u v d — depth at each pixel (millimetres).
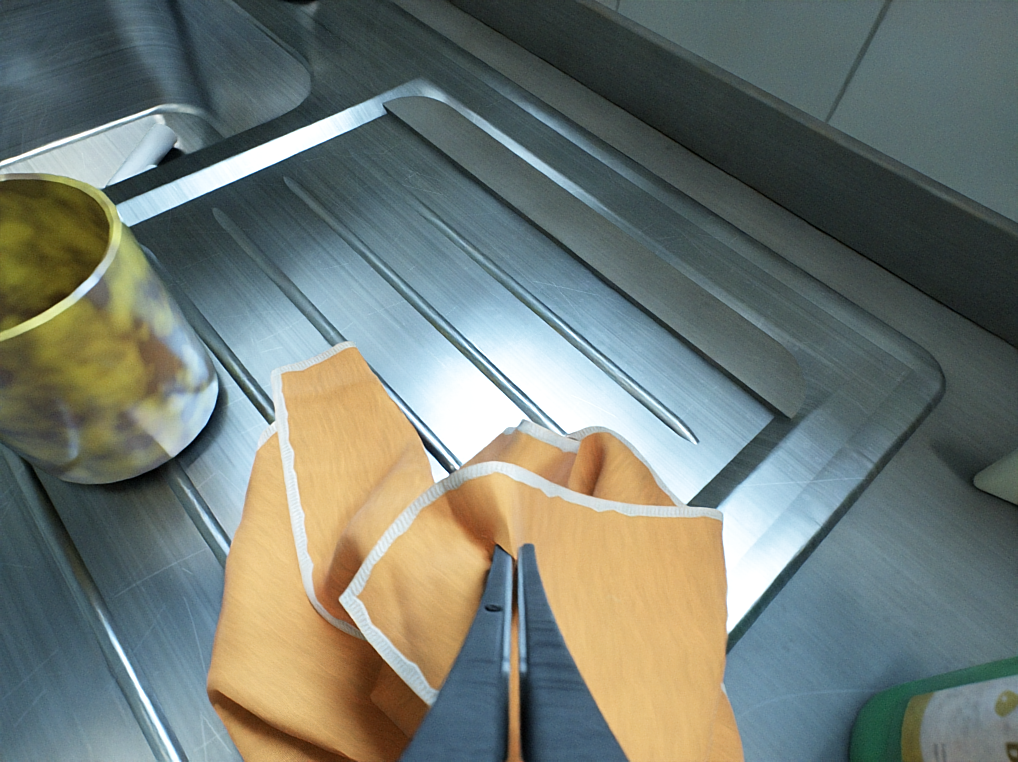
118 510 244
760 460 261
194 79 605
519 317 308
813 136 320
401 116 392
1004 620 230
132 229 331
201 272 316
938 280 313
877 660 220
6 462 251
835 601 231
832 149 316
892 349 296
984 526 250
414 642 162
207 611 224
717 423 277
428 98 405
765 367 291
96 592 225
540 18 416
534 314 309
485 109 396
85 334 190
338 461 255
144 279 210
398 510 196
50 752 198
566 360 294
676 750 175
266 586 221
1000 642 225
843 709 211
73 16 547
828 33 295
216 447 261
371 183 361
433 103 402
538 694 97
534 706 94
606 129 393
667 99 375
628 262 327
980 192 285
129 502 246
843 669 218
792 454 263
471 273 323
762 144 344
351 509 241
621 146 384
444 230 338
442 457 259
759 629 224
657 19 359
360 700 198
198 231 332
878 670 218
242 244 326
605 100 412
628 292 315
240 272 317
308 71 418
